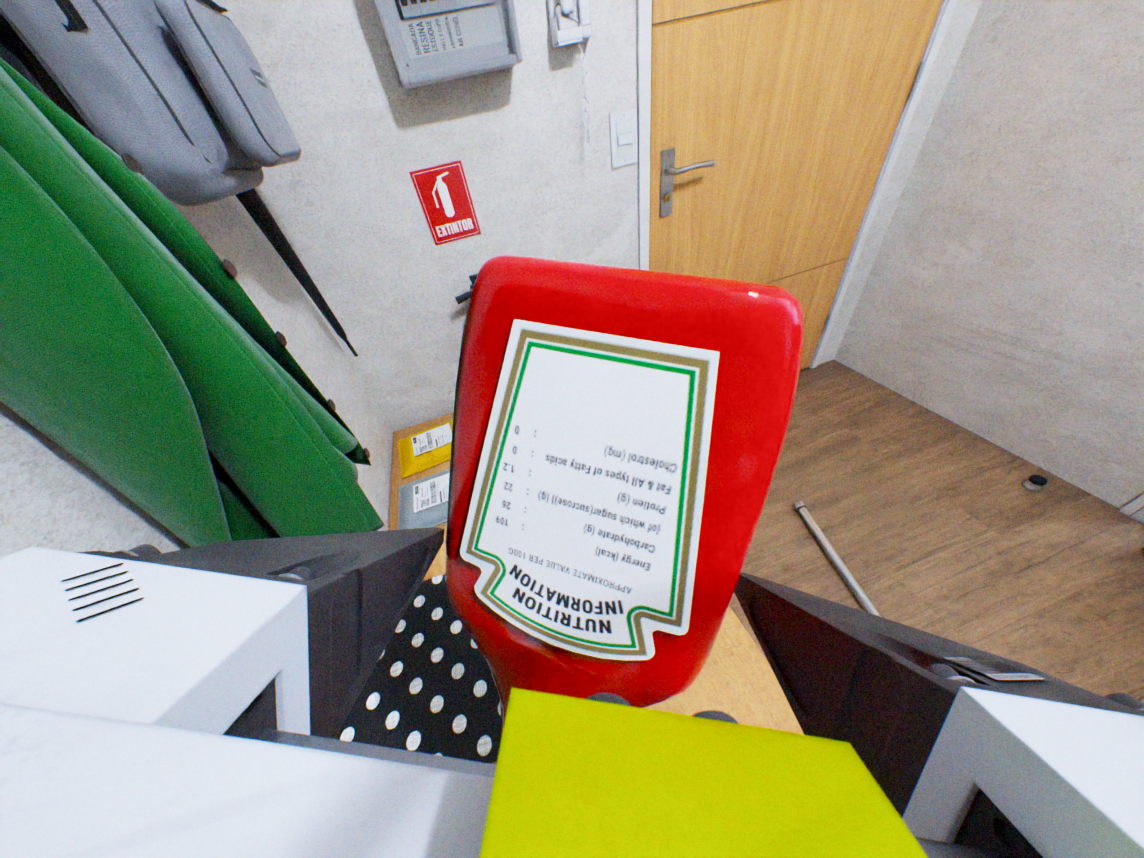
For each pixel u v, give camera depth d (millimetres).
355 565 70
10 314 243
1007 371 1277
